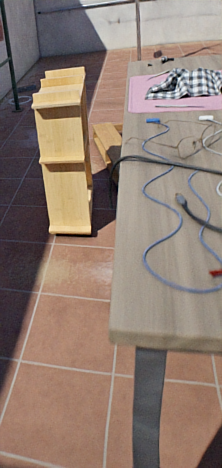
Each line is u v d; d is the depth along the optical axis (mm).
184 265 497
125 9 5090
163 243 543
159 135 867
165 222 585
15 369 1209
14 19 4552
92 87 3879
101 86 3857
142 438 553
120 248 549
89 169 2006
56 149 1603
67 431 997
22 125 3222
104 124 2643
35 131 3046
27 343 1292
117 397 1061
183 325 414
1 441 1000
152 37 5140
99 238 1726
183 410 988
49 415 1049
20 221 1944
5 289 1537
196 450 909
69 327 1323
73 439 973
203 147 780
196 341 402
